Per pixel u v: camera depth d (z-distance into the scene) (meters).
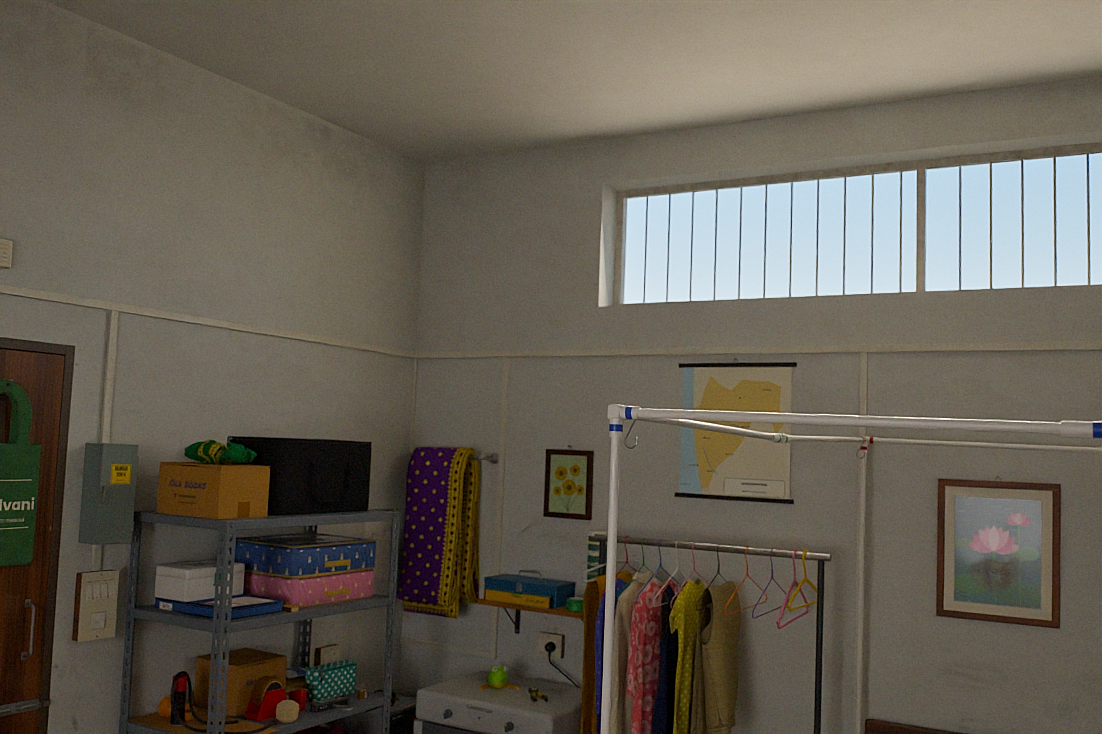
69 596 2.959
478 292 4.275
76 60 2.989
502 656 4.051
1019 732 3.083
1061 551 3.072
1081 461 3.067
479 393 4.225
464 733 3.532
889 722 3.244
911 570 3.291
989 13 2.743
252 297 3.595
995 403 3.208
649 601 3.363
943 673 3.211
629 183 4.005
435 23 2.973
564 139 4.052
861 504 3.288
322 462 3.381
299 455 3.288
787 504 3.521
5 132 2.797
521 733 3.416
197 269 3.383
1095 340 3.078
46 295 2.892
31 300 2.864
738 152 3.735
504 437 4.128
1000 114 3.278
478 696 3.590
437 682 4.199
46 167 2.905
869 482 3.386
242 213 3.556
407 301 4.365
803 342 3.545
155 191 3.236
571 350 4.005
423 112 3.786
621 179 3.975
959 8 2.722
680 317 3.793
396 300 4.300
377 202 4.196
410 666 4.277
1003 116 3.273
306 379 3.828
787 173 3.766
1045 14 2.731
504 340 4.186
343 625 3.995
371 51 3.207
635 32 2.981
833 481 3.447
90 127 3.031
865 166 3.620
